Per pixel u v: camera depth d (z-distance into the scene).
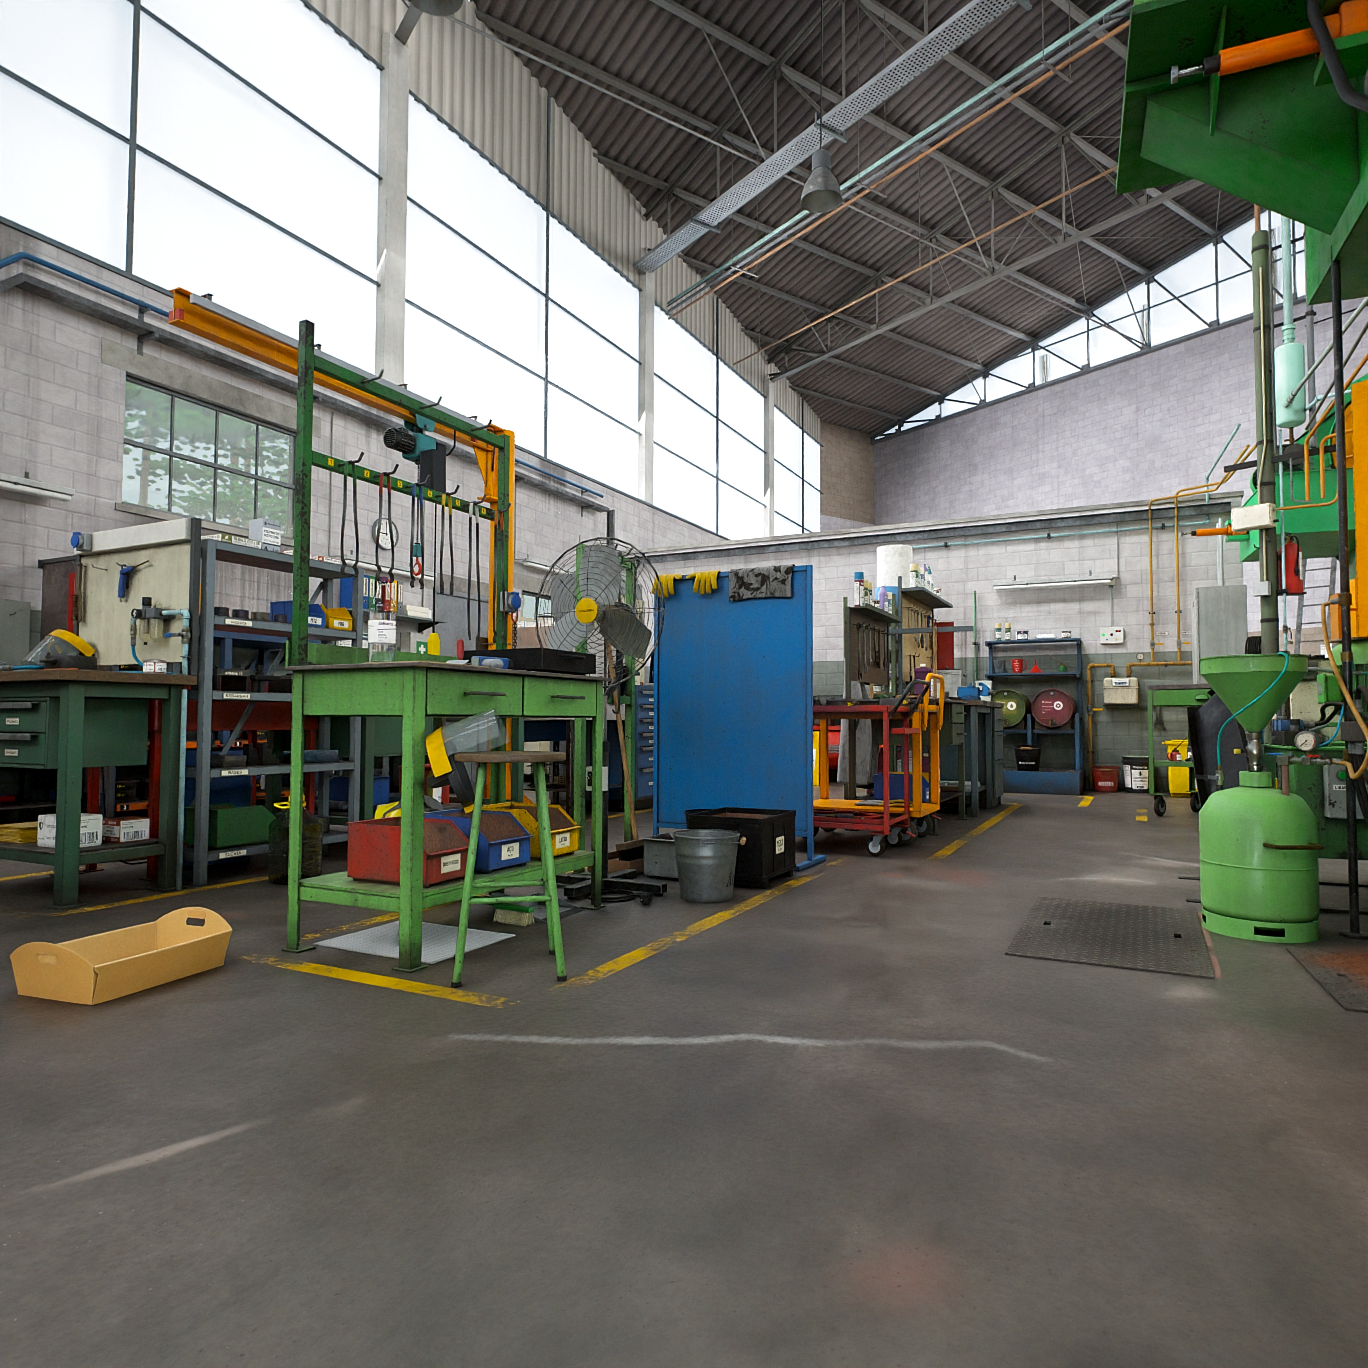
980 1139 1.537
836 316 17.299
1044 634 9.633
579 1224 1.273
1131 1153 1.489
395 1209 1.310
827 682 10.954
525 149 11.338
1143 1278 1.154
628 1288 1.130
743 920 3.219
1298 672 2.985
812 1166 1.441
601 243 12.901
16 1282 1.138
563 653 3.269
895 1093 1.726
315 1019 2.140
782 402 19.348
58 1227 1.261
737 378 17.213
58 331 6.267
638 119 12.341
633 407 13.648
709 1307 1.094
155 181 7.041
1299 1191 1.370
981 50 11.803
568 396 12.096
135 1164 1.440
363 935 2.960
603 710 3.816
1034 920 3.209
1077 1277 1.156
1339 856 3.400
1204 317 16.266
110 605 4.118
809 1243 1.229
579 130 12.476
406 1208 1.313
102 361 6.527
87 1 6.605
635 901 3.551
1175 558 9.294
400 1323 1.063
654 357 14.268
